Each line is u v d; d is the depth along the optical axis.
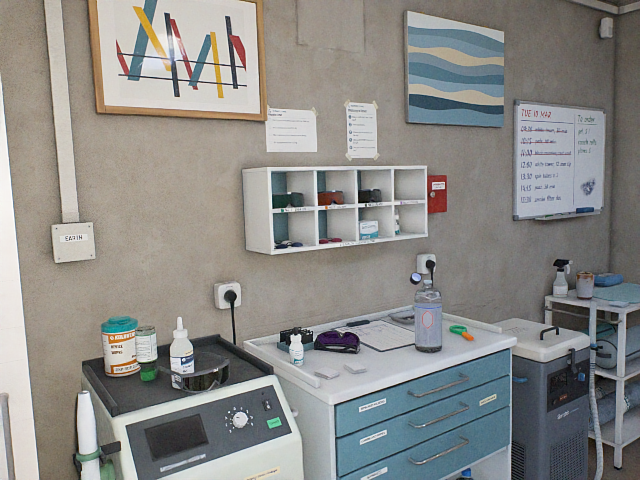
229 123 1.698
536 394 1.964
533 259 2.707
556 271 2.835
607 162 3.057
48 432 1.457
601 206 3.032
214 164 1.678
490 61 2.371
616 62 3.021
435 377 1.544
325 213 1.929
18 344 0.871
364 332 1.846
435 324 1.598
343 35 1.929
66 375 1.473
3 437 0.868
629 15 2.941
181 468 1.118
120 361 1.370
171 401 1.214
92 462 1.014
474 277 2.449
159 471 1.097
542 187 2.688
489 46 2.360
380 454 1.439
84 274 1.481
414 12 2.089
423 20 2.120
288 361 1.580
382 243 2.109
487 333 1.799
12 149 1.360
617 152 3.060
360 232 1.840
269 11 1.751
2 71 1.336
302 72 1.840
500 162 2.498
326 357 1.605
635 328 2.743
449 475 1.637
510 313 2.627
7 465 0.840
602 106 2.982
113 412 1.141
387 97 2.070
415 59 2.110
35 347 1.423
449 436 1.599
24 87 1.366
